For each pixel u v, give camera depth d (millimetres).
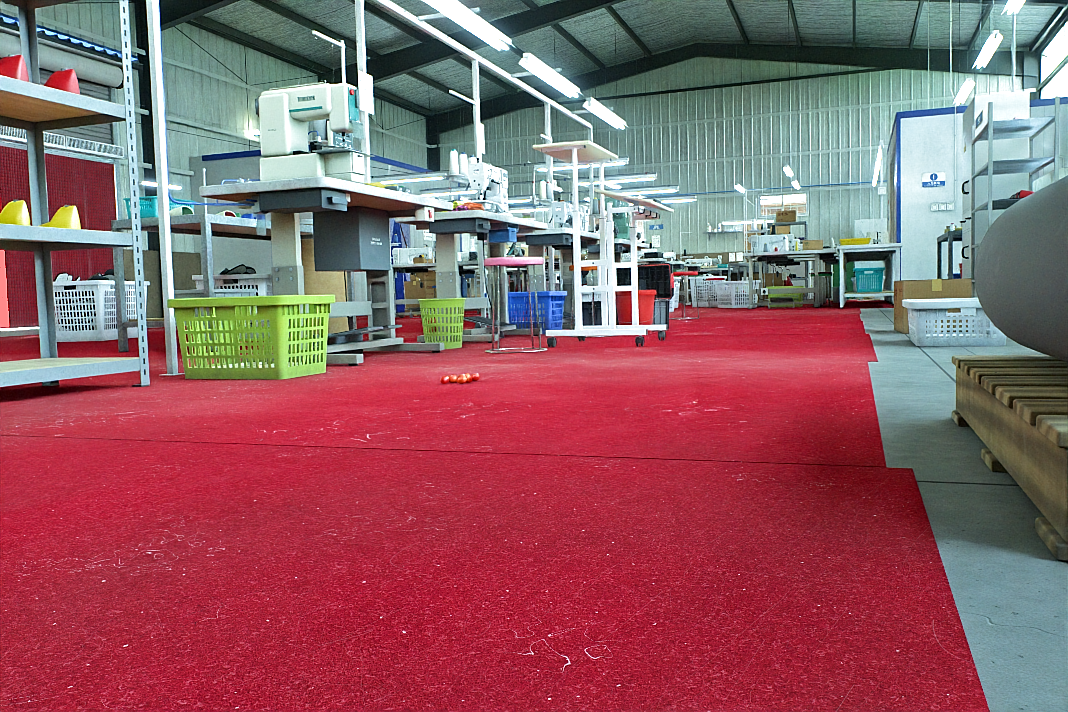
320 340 3380
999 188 7278
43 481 1419
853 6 17677
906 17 18416
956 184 12148
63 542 1045
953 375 2654
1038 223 1185
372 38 18292
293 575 893
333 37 17604
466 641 709
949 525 1012
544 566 899
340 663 673
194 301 3224
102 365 2884
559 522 1071
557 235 6517
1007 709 573
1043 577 826
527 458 1497
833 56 20972
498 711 588
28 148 3140
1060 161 11710
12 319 12354
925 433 1639
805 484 1239
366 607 794
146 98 14788
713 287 14449
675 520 1064
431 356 4188
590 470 1380
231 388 2886
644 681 627
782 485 1236
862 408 1986
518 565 905
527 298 6215
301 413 2187
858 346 4025
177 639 731
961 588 802
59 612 804
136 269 3020
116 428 2013
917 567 862
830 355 3546
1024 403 1056
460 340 4908
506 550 959
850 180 21075
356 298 15613
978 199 7336
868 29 19624
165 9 14531
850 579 832
